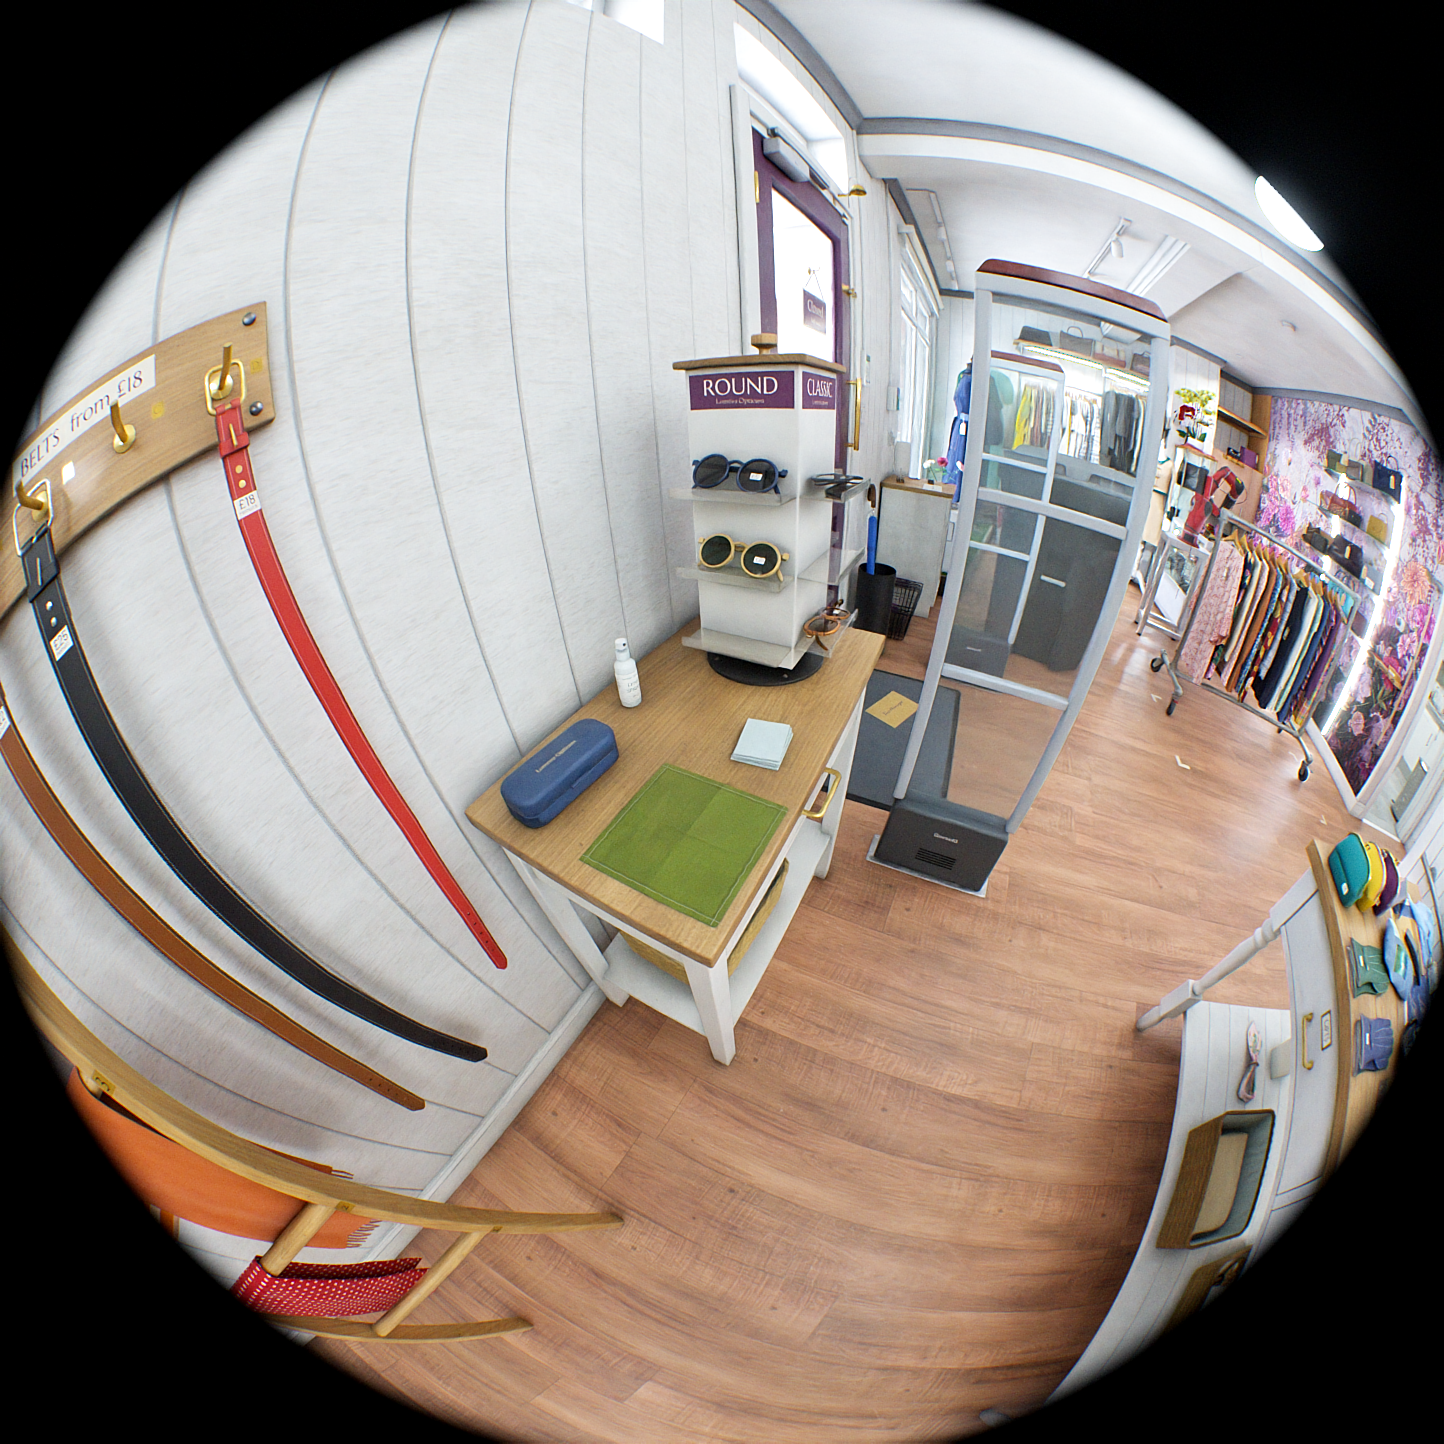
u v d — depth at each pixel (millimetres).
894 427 2429
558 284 405
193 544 187
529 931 750
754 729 641
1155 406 432
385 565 383
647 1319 365
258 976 286
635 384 606
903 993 1029
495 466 462
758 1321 367
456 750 537
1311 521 1284
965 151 678
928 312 3170
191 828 225
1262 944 436
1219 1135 260
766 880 607
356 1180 348
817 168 684
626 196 391
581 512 615
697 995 580
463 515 449
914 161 849
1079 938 1052
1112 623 697
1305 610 1062
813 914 1246
